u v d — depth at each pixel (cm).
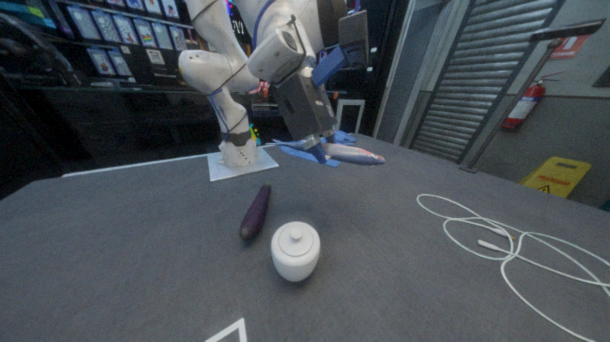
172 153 108.0
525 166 166.9
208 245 32.4
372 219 41.5
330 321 22.8
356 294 26.0
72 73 74.6
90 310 22.5
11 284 24.7
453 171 71.1
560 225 43.2
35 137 69.7
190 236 34.1
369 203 47.5
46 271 26.6
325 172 63.9
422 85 217.7
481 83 181.0
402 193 53.2
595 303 26.6
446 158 226.1
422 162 78.8
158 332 20.9
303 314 23.3
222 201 44.8
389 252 33.1
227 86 49.6
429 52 197.8
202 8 40.9
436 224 41.1
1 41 67.3
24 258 28.3
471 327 23.0
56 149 78.1
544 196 56.1
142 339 20.2
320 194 50.3
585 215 47.6
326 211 43.4
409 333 22.0
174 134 103.8
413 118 247.6
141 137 95.8
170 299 24.1
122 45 80.7
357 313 23.7
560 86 140.6
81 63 143.7
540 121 153.2
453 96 204.1
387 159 80.0
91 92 78.3
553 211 48.6
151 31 155.0
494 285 28.3
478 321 23.6
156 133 98.7
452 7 177.0
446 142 221.8
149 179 52.9
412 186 57.6
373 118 192.5
